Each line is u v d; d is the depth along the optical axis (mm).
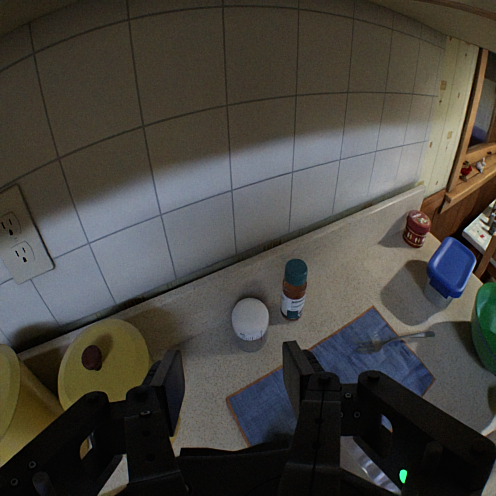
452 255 491
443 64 461
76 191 266
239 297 461
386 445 76
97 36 195
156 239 358
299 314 468
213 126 315
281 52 300
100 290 350
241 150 353
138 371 252
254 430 347
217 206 381
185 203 353
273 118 349
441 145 632
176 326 422
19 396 193
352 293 518
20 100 180
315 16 289
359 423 83
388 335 444
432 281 460
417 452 56
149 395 84
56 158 234
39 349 310
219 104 303
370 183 532
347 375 399
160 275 393
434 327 446
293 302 444
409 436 60
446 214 929
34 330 315
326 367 412
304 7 276
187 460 57
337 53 334
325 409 67
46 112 204
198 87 280
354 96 391
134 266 361
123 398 229
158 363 120
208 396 384
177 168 321
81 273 320
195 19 234
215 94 294
